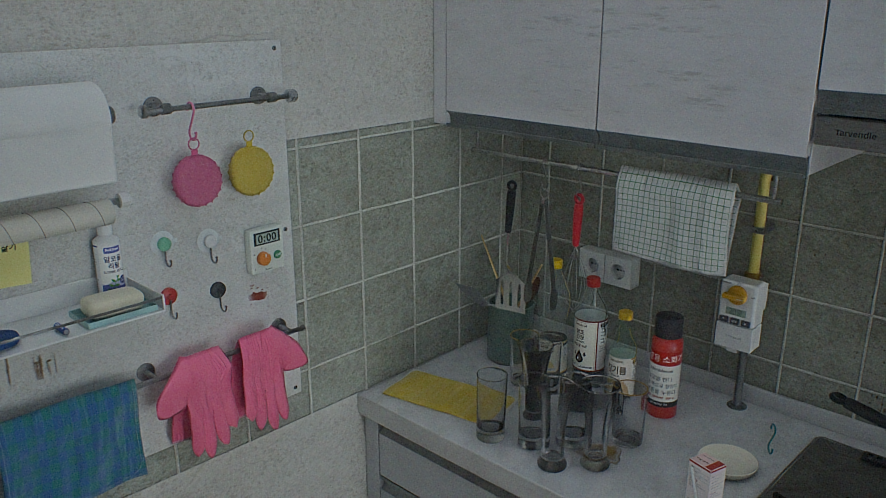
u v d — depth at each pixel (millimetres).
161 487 1537
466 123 1814
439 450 1707
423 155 1866
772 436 1605
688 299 1888
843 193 1593
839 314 1652
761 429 1714
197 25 1390
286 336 1595
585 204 2031
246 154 1444
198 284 1491
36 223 1161
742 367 1773
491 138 2031
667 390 1732
